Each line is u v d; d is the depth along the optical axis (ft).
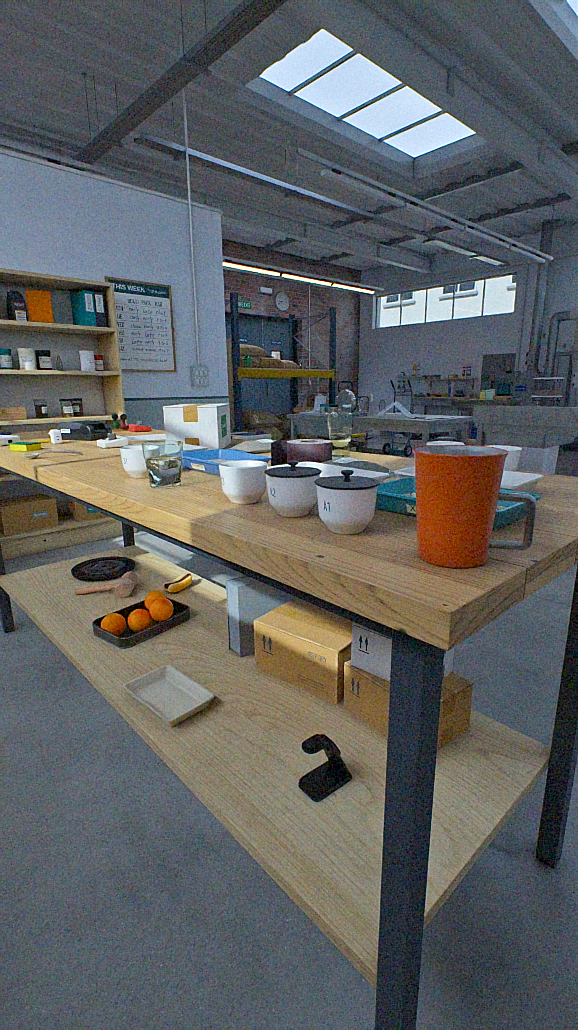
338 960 3.253
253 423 22.930
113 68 14.027
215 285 14.519
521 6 11.872
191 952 3.307
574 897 3.639
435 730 1.955
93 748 5.194
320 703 4.373
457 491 1.678
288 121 16.921
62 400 11.440
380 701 3.931
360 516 2.134
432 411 36.304
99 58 13.598
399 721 1.927
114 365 12.031
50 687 6.265
